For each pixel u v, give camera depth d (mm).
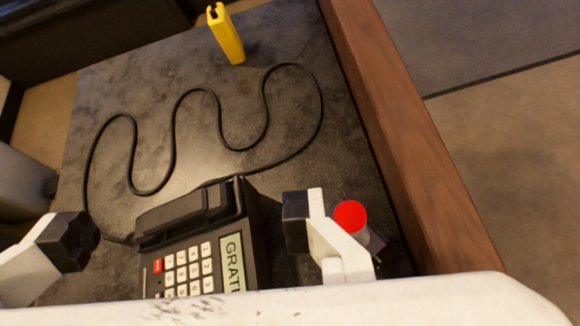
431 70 1626
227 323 70
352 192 505
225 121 628
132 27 2143
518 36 1596
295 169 546
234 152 591
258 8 759
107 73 784
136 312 75
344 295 73
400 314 67
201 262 453
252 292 77
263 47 696
